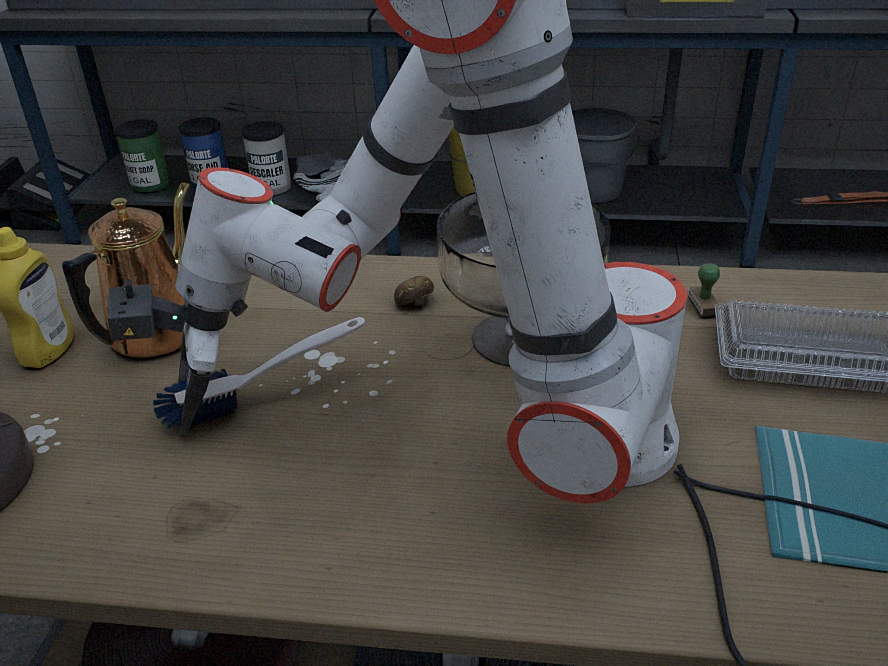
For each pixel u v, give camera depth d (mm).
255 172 2957
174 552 890
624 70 2999
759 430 1010
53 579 866
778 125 2541
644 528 896
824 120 3013
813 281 1280
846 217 2737
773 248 2942
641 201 2876
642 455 930
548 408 750
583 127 2936
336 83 3158
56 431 1054
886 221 2707
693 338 1171
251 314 1256
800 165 3118
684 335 1178
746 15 2375
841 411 1038
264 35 2578
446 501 937
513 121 630
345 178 927
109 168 3245
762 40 2408
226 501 947
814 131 3039
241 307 953
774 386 1081
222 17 2550
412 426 1040
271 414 1068
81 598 846
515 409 1060
